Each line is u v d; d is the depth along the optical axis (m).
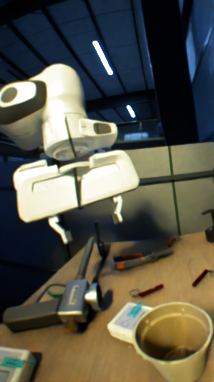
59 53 5.326
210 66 1.596
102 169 0.252
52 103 0.220
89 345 0.127
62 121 0.216
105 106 9.882
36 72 5.707
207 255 0.430
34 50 4.517
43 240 0.699
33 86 0.198
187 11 2.785
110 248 0.507
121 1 4.148
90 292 0.206
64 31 4.453
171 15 2.942
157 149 0.904
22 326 0.104
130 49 6.603
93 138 0.257
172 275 0.345
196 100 2.374
